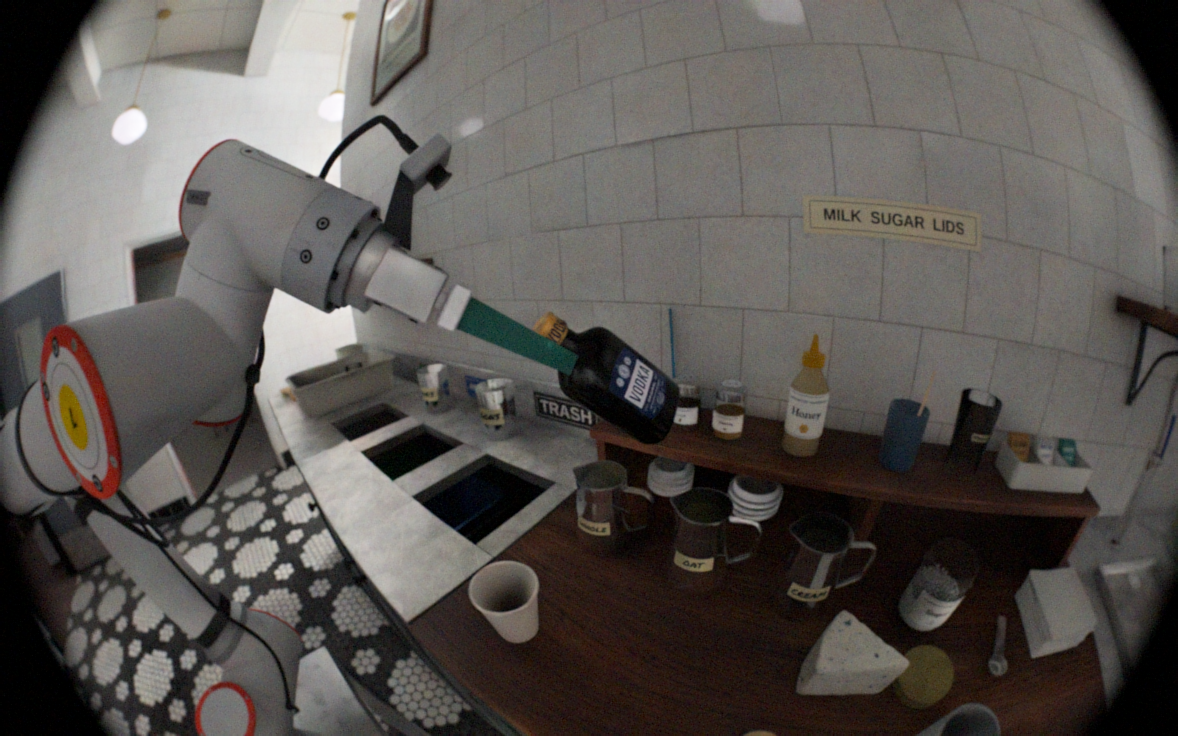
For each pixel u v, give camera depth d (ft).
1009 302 0.960
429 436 4.328
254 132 4.805
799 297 1.669
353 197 0.564
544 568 1.491
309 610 3.314
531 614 1.056
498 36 2.146
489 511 2.912
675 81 1.637
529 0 1.882
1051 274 0.737
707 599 1.249
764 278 1.748
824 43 1.109
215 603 0.640
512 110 2.304
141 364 0.209
